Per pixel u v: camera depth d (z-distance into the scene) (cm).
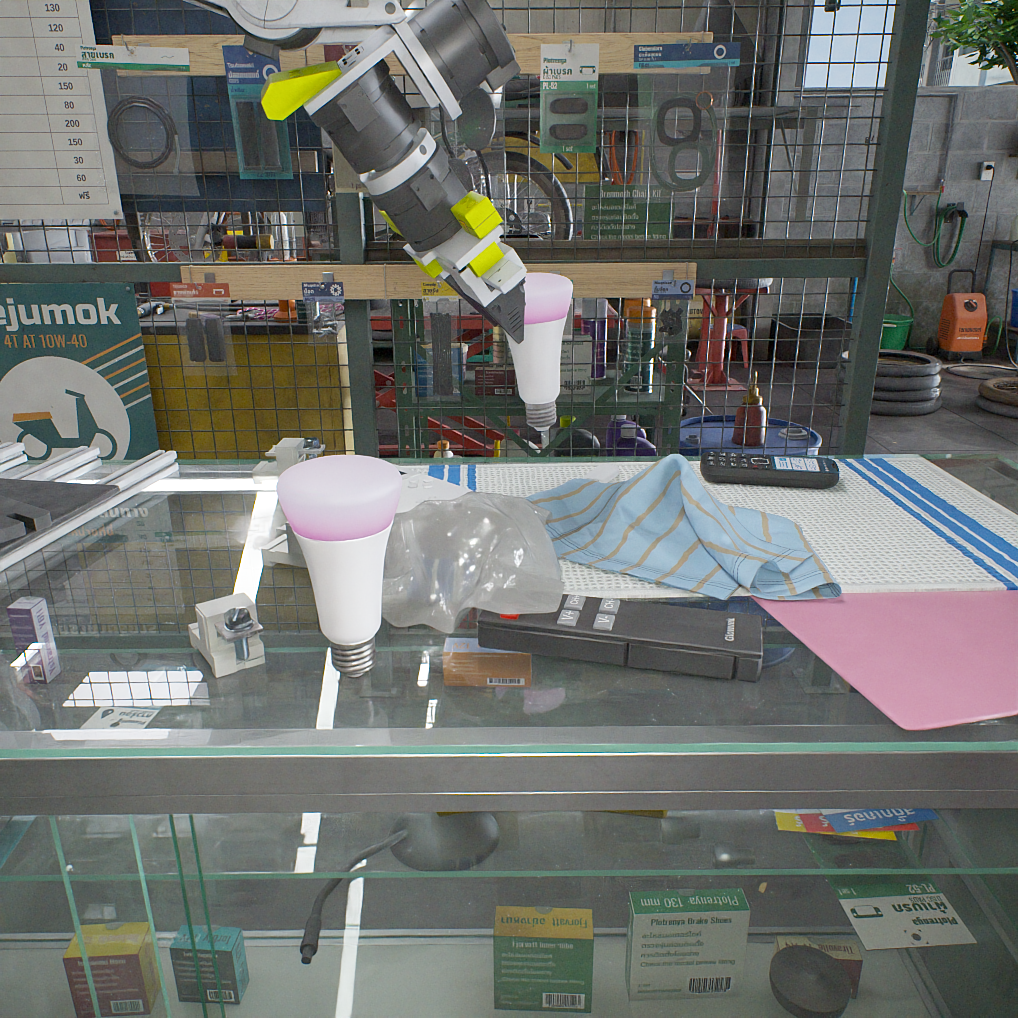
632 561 65.1
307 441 83.1
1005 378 501.9
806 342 584.4
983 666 51.9
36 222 403.2
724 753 45.4
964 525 72.2
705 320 571.6
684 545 66.2
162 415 203.4
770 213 589.6
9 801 46.3
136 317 188.9
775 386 544.6
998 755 45.4
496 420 203.2
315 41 60.2
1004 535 70.1
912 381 466.5
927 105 607.5
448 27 55.4
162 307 224.3
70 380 193.7
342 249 184.1
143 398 195.3
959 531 71.0
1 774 45.6
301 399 202.2
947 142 613.7
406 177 59.5
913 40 170.6
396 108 57.7
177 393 201.6
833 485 80.0
